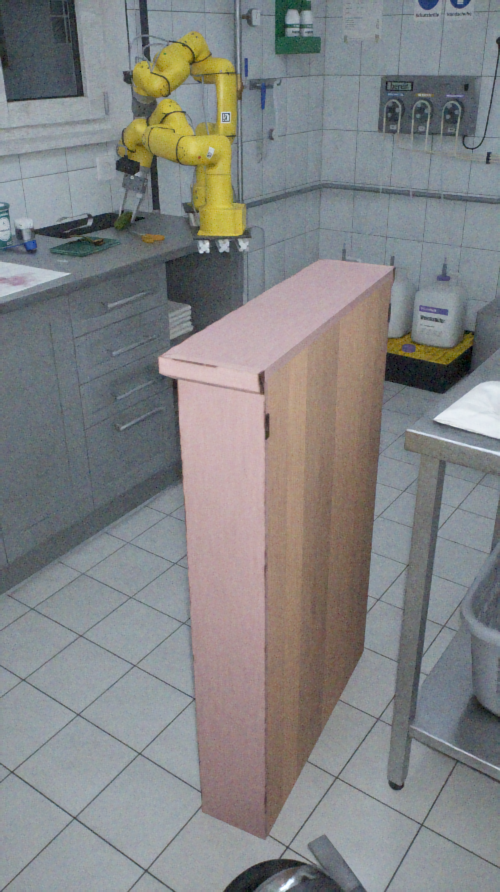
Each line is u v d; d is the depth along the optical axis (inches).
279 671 56.07
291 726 61.77
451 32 134.48
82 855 60.65
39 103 104.05
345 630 71.64
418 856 60.22
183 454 48.18
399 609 86.65
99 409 91.29
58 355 83.37
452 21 133.70
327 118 154.04
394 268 62.24
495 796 64.93
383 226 155.92
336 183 158.35
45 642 82.56
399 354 142.56
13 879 59.02
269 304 53.63
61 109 107.26
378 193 153.82
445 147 142.66
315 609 61.29
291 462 49.60
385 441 123.53
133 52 109.67
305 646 60.83
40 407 83.61
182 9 115.34
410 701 60.37
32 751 69.73
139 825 62.94
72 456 89.22
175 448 105.39
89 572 93.53
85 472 91.75
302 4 136.69
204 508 49.31
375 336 61.21
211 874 59.13
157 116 94.74
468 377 57.46
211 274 109.12
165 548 97.82
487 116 136.32
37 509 87.23
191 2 116.49
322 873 49.46
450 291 141.06
